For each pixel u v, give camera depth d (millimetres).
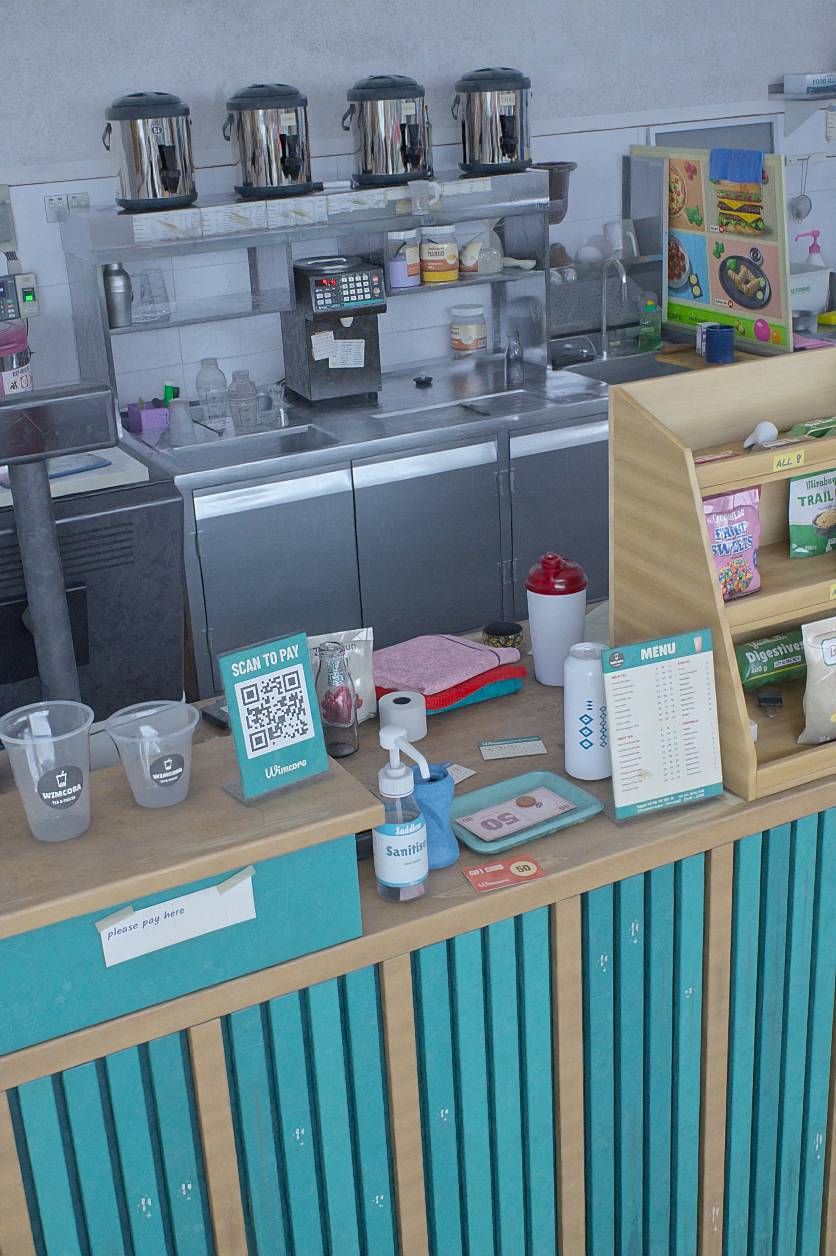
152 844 1492
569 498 4365
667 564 1921
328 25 4441
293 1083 1662
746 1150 2064
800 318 4869
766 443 1971
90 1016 1516
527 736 2081
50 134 4172
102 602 1813
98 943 1494
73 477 3260
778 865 1919
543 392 4469
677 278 5001
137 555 1797
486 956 1751
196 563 3883
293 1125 1680
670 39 4987
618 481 1979
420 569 4203
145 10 4190
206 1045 1591
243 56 4353
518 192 4539
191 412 4523
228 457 4364
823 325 4964
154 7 4198
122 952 1509
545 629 2195
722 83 5131
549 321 4713
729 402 2040
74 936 1480
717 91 5132
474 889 1722
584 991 1845
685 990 1908
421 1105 1782
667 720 1842
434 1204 1820
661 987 1887
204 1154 1642
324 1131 1703
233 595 3959
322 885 1599
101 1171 1578
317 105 4499
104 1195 1589
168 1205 1648
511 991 1772
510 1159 1856
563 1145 1891
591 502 4406
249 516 3912
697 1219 2081
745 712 1855
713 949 1911
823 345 4666
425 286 4482
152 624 1869
